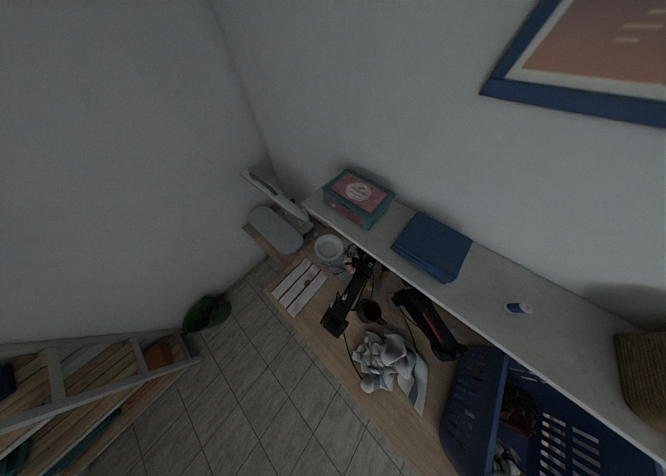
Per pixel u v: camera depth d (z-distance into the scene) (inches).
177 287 48.83
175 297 50.46
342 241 44.15
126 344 43.49
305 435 47.77
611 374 13.96
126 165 27.30
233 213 48.57
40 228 24.81
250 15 21.36
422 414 26.46
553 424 24.23
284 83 24.83
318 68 19.71
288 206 32.62
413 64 13.95
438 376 28.94
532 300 17.04
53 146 21.88
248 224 54.28
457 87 13.13
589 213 13.06
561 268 16.77
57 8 17.94
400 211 23.80
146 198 31.54
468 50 11.68
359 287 21.60
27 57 18.15
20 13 16.96
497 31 10.53
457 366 29.46
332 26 16.09
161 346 53.63
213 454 46.22
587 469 29.16
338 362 29.98
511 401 24.79
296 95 24.76
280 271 74.79
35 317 30.07
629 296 14.92
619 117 9.49
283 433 48.02
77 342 36.16
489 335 15.35
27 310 28.84
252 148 41.61
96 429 42.08
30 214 23.55
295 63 21.37
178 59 25.27
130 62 22.51
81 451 42.74
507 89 11.22
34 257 25.99
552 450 22.97
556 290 17.59
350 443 46.94
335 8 15.08
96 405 37.64
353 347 31.19
